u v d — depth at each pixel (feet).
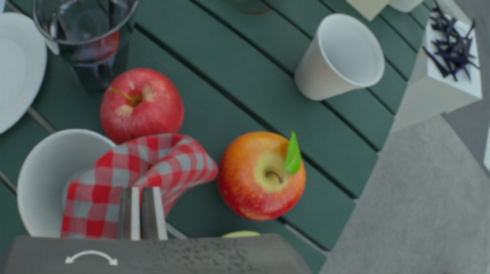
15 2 0.976
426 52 2.710
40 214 0.697
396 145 4.418
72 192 0.603
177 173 0.634
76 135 0.698
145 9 1.127
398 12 1.559
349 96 1.306
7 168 0.873
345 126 1.268
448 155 4.777
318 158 1.201
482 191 4.967
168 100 0.846
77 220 0.613
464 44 2.670
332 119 1.255
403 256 4.085
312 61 1.043
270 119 1.176
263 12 1.271
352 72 1.158
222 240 0.338
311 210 1.149
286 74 1.239
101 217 0.636
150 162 0.781
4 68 0.918
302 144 1.193
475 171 4.984
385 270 3.952
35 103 0.943
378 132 1.315
